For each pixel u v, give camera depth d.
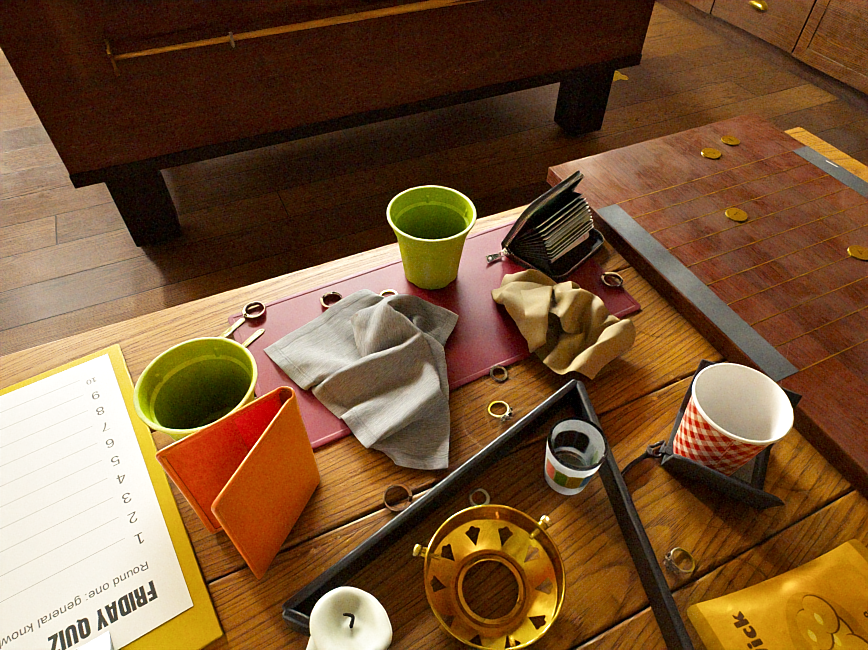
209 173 2.077
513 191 2.028
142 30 1.348
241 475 0.359
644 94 2.524
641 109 2.434
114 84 1.400
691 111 2.429
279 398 0.406
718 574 0.444
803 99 2.514
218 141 1.608
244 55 1.482
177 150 1.576
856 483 0.490
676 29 3.009
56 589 0.426
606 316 0.585
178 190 2.006
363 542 0.428
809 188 0.748
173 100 1.483
